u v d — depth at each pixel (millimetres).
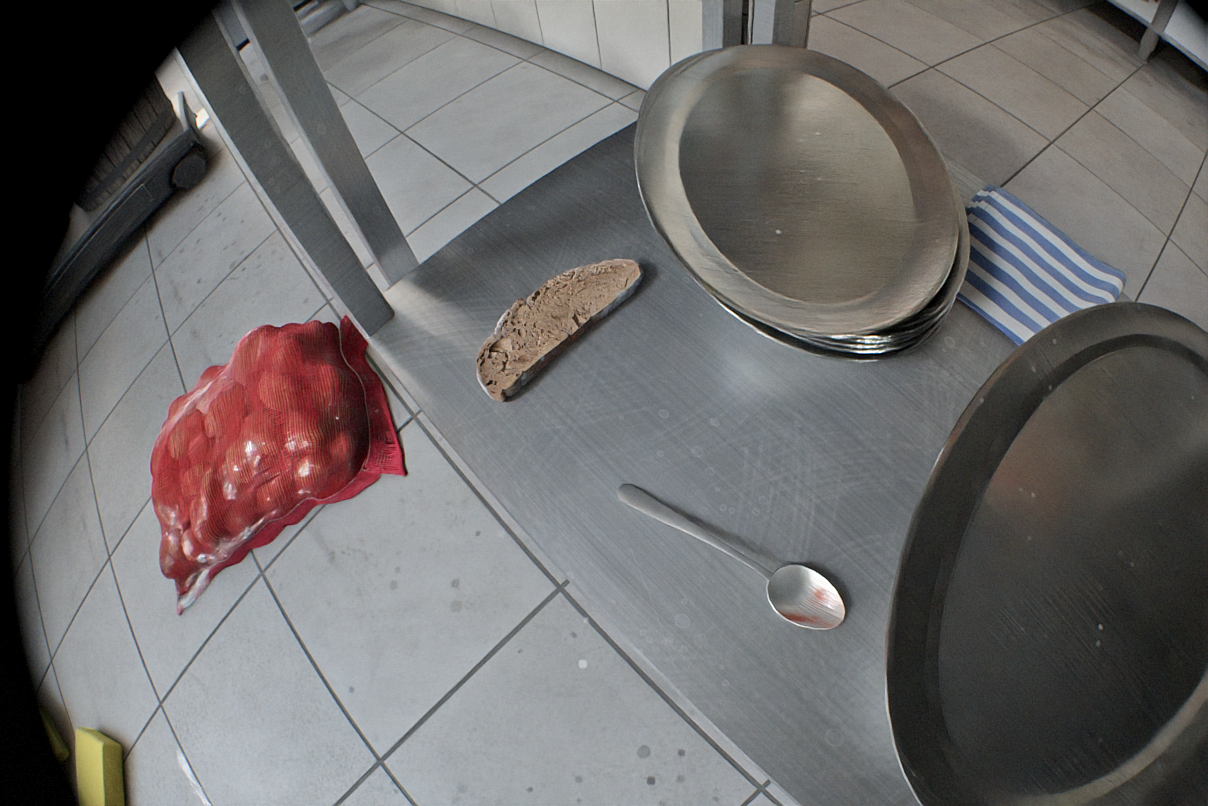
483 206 857
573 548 475
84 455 735
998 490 418
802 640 452
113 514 695
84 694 590
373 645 643
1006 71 1031
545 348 518
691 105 552
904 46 1038
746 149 527
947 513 401
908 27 1077
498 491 490
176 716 597
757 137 534
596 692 631
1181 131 1032
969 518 409
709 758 608
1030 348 440
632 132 634
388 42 1108
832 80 577
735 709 436
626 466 496
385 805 581
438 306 553
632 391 518
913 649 371
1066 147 940
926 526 394
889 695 356
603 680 635
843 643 450
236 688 617
